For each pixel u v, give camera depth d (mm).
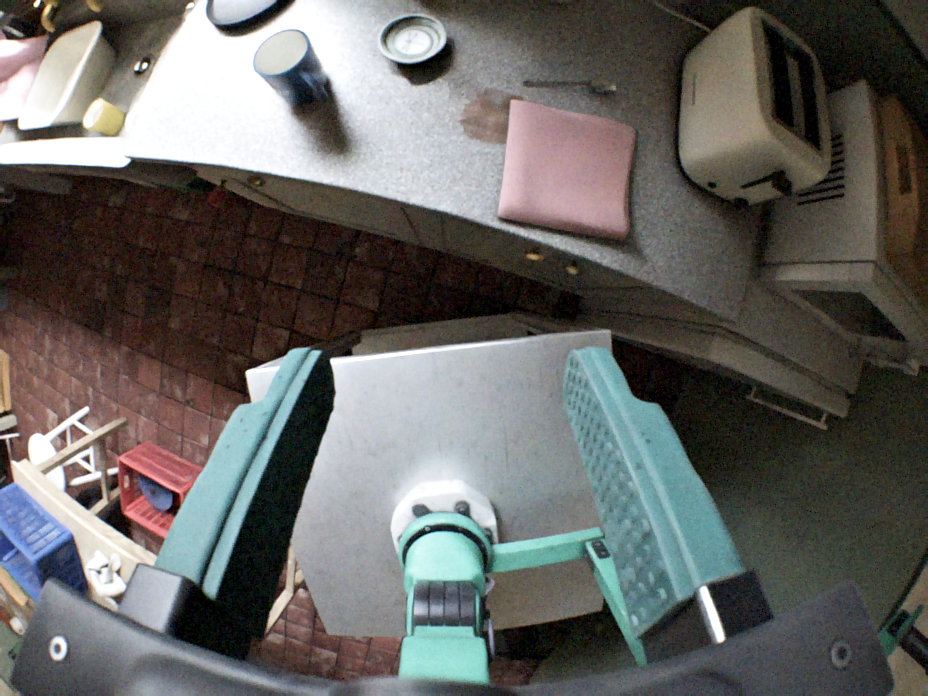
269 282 1368
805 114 302
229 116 443
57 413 1414
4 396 1311
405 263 1370
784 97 289
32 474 723
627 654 1123
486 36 438
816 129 287
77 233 1275
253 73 433
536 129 457
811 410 773
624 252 491
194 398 1420
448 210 477
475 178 472
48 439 1070
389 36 423
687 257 493
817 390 601
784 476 806
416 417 590
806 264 422
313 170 463
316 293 1379
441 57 443
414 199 474
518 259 898
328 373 104
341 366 575
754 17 259
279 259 1352
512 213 469
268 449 68
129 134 474
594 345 581
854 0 162
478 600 389
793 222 455
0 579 648
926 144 216
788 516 739
